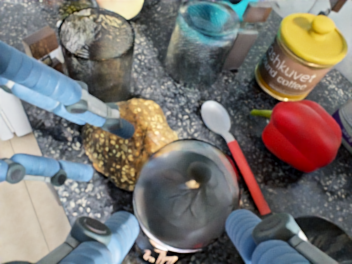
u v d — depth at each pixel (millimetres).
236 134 367
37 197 1115
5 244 1016
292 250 76
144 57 415
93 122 205
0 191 1107
